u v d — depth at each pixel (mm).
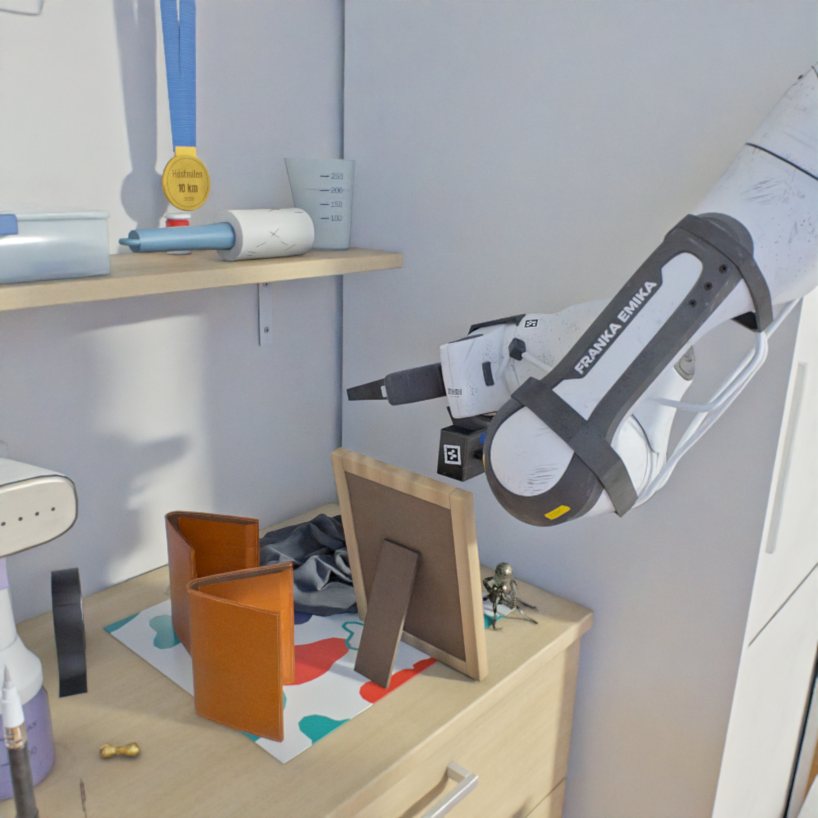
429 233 997
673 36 756
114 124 840
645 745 939
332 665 802
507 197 913
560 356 656
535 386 587
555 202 874
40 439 853
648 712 927
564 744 964
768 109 715
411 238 1018
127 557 967
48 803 619
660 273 552
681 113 766
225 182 958
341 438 1208
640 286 558
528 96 869
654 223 805
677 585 870
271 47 966
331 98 1053
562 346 655
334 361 1162
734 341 777
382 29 981
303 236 877
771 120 564
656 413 636
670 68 764
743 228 540
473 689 775
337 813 626
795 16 686
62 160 808
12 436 830
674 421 834
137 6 831
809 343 909
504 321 701
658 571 882
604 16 796
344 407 1165
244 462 1075
